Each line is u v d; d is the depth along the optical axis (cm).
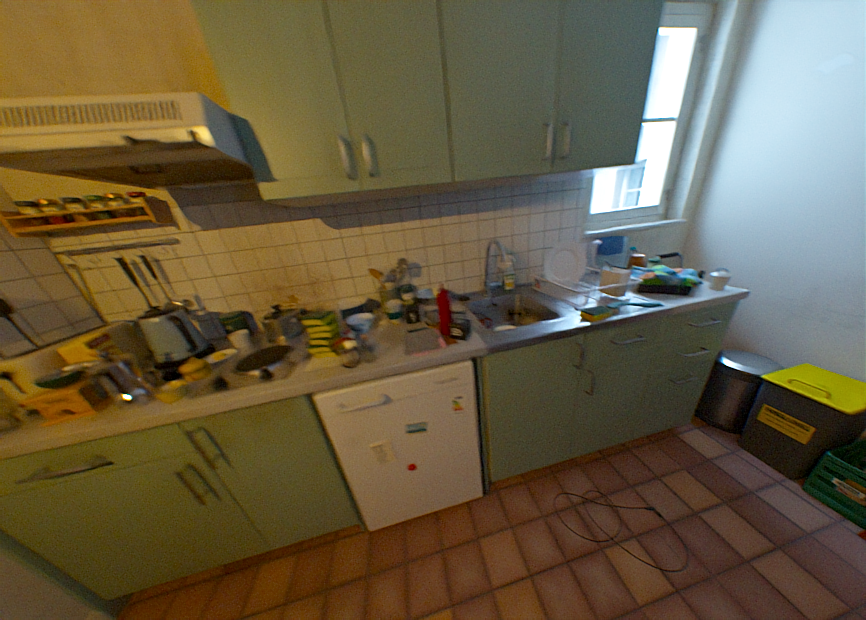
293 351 92.9
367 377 76.7
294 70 66.9
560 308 105.7
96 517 76.8
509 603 85.1
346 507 99.2
